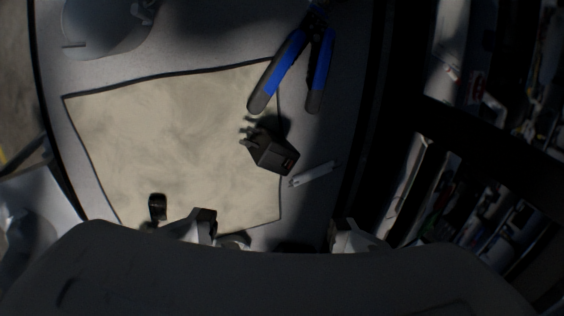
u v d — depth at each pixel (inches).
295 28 11.29
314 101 12.90
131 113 9.89
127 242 2.78
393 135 19.21
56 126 8.10
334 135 15.78
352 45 13.04
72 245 2.24
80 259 2.06
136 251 2.65
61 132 8.38
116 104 9.31
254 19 10.29
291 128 14.14
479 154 9.70
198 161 12.65
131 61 8.84
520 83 51.93
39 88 6.85
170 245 3.00
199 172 12.99
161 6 8.23
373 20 12.51
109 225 3.07
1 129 22.19
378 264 2.88
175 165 12.18
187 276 2.44
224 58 10.71
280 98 12.93
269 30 10.85
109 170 10.52
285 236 19.04
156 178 12.02
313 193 17.71
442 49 16.66
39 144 23.40
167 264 2.58
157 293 2.02
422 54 14.57
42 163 14.17
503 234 70.25
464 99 22.64
